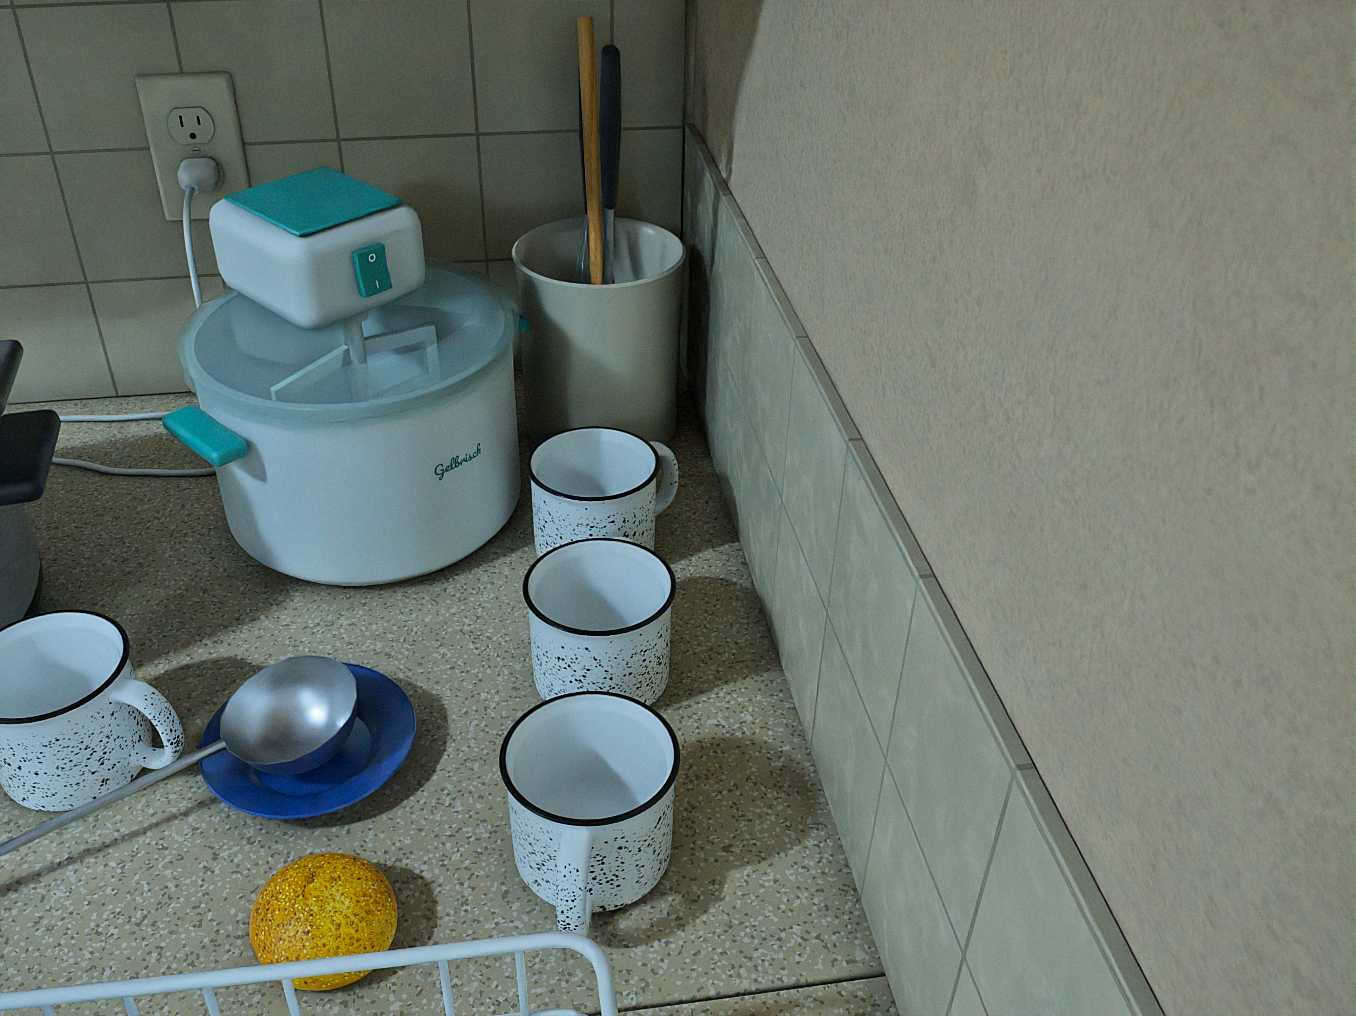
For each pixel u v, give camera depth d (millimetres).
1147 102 324
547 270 979
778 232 739
